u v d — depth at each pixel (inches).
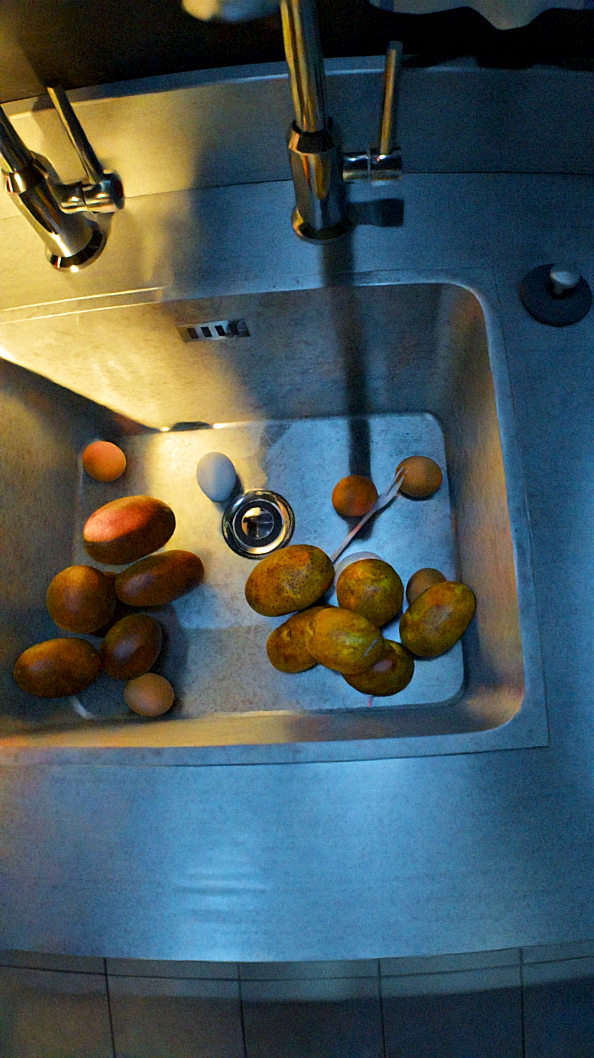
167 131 15.19
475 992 44.04
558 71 13.90
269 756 14.25
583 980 44.08
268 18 12.85
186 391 22.70
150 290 16.89
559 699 14.48
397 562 24.79
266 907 13.49
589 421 15.95
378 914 13.46
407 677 21.62
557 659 14.68
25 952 44.34
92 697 23.67
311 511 25.23
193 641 24.15
